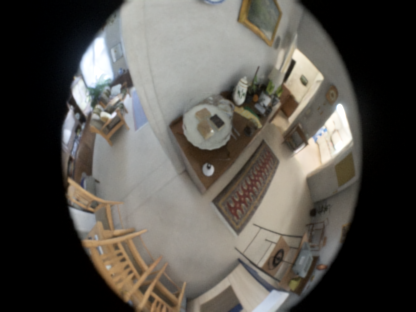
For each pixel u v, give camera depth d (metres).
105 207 0.403
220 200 1.204
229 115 0.661
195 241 0.909
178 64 0.328
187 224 0.998
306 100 1.627
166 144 0.666
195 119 0.494
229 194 1.258
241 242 0.959
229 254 0.865
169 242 0.826
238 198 1.248
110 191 0.800
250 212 1.170
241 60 0.560
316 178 1.242
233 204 1.201
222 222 1.078
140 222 0.825
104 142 1.104
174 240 0.858
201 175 0.466
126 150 1.218
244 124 0.681
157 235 0.825
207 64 0.436
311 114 1.066
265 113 0.834
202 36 0.271
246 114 0.733
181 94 0.483
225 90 0.751
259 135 1.883
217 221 1.076
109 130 0.985
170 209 1.038
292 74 1.818
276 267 0.349
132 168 1.127
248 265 0.749
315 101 0.834
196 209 1.108
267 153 1.701
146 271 0.294
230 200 1.221
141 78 0.234
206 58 0.398
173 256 0.737
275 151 1.784
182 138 0.539
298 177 1.604
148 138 1.417
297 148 1.765
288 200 1.311
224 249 0.899
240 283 0.405
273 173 1.521
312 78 1.110
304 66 1.165
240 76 0.726
